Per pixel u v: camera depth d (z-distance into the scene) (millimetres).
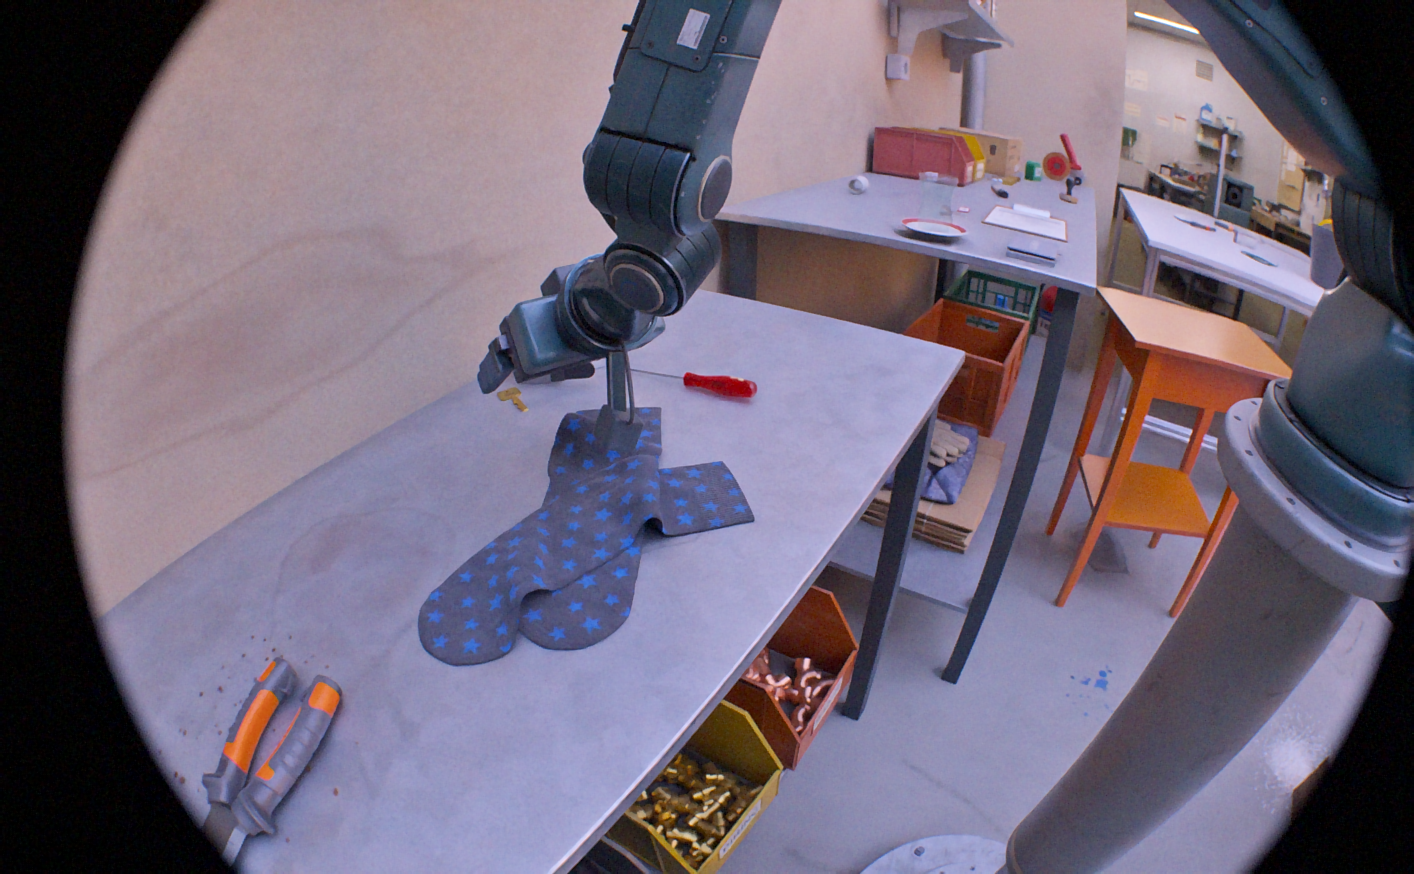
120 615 276
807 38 1057
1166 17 4752
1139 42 5799
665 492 479
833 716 1098
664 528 441
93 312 245
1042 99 2071
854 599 1380
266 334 417
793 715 904
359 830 212
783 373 672
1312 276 1462
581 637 352
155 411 323
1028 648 1218
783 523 456
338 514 436
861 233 852
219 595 332
